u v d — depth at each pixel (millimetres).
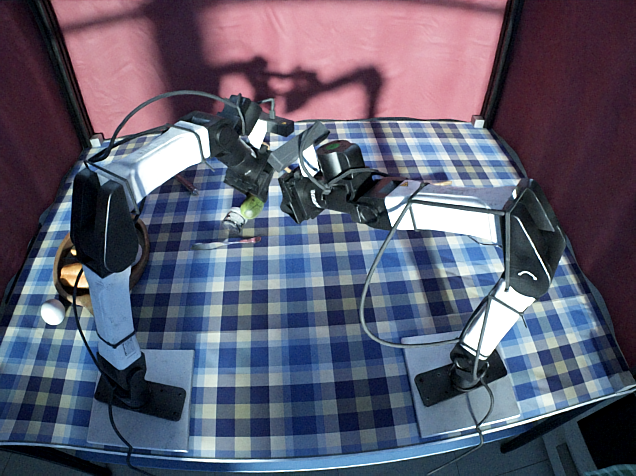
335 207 646
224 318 833
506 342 782
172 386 696
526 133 1190
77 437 619
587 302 841
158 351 757
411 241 988
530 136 1157
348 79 1271
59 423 634
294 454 634
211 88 1261
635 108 677
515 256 421
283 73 1232
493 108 1325
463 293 876
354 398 711
